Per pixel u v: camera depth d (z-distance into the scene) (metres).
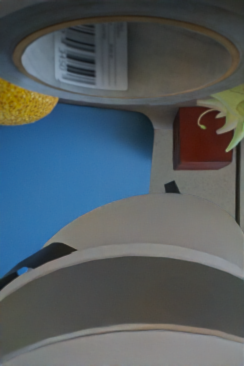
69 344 0.063
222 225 0.117
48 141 0.398
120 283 0.073
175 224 0.112
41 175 0.404
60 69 0.198
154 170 0.517
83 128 0.408
